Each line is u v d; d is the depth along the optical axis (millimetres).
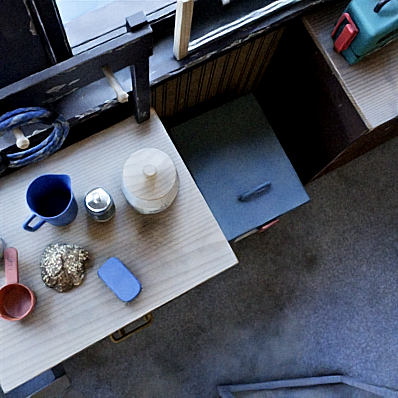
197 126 1741
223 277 2177
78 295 1317
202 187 1699
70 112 1310
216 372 2096
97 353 2072
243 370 2106
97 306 1315
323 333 2165
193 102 1830
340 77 1486
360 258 2244
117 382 2057
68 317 1304
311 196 2283
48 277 1288
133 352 2085
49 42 1084
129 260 1345
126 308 1320
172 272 1349
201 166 1714
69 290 1317
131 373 2068
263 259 2207
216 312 2145
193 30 1274
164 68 1357
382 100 1479
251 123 1760
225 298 2160
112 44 958
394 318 2203
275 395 2098
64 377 1974
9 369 1268
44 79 934
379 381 2144
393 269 2247
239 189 1709
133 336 2097
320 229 2256
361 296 2211
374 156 2347
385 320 2198
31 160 1054
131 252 1350
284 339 2146
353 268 2233
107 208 1254
